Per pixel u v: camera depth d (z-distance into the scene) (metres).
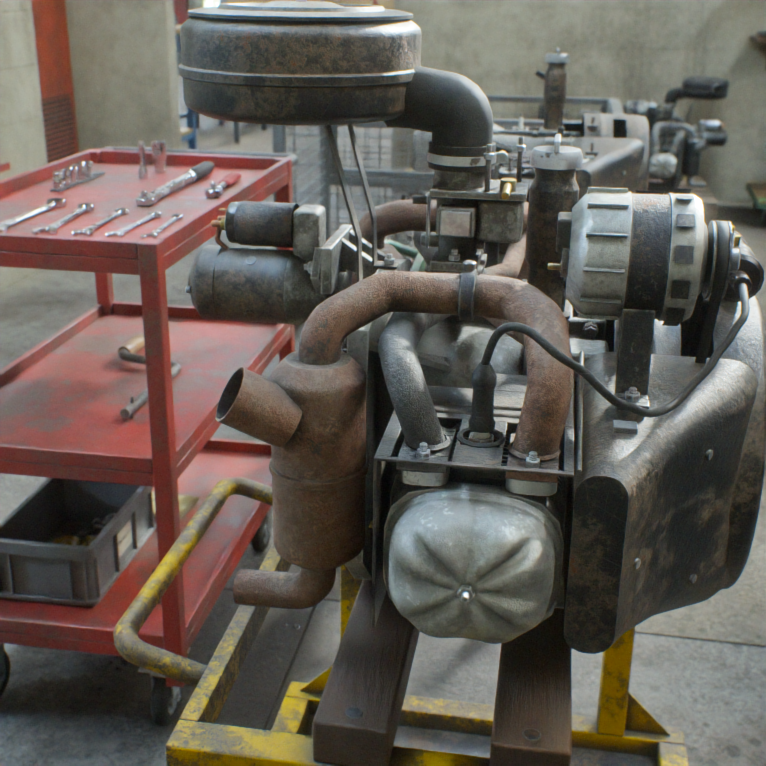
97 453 1.686
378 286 0.968
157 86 6.792
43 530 2.092
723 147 6.400
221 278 1.223
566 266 0.953
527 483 0.878
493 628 0.870
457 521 0.861
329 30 0.997
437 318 1.059
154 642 1.791
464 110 1.057
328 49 0.999
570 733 0.964
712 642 2.181
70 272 4.784
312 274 1.178
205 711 1.062
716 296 0.937
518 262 1.232
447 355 1.095
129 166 2.298
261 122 1.035
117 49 6.755
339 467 0.966
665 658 2.127
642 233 0.908
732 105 6.312
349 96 1.020
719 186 6.479
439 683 2.041
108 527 1.931
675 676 2.073
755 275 1.034
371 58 1.020
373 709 0.989
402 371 0.900
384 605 1.152
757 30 6.155
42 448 1.701
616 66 6.344
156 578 1.242
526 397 0.885
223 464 2.465
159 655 1.129
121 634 1.142
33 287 4.550
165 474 1.674
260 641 2.161
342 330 0.954
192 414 1.905
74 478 1.706
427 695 2.007
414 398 0.895
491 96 4.335
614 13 6.247
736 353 1.022
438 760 0.993
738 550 1.037
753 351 1.024
